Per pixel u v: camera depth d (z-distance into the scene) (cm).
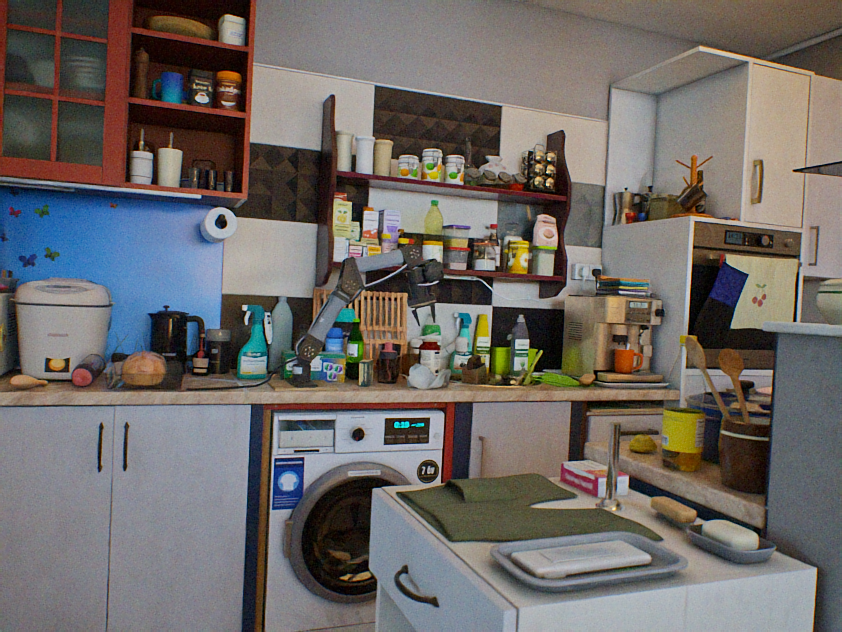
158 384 226.0
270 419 226.1
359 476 231.6
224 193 242.0
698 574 98.7
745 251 293.0
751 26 329.8
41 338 216.2
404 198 298.6
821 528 106.1
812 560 107.3
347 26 287.7
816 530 106.9
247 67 244.8
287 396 223.9
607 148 333.6
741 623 98.2
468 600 93.8
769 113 293.5
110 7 224.9
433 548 105.8
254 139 275.1
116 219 258.1
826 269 310.8
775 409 114.8
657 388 284.5
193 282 268.8
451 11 304.1
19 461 198.7
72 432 203.4
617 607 90.3
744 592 98.2
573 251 330.1
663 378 291.2
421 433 243.0
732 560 103.7
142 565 211.7
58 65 220.4
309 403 229.9
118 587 209.5
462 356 304.4
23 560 200.0
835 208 311.4
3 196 244.6
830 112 308.1
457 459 248.8
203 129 264.5
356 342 261.9
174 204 265.2
